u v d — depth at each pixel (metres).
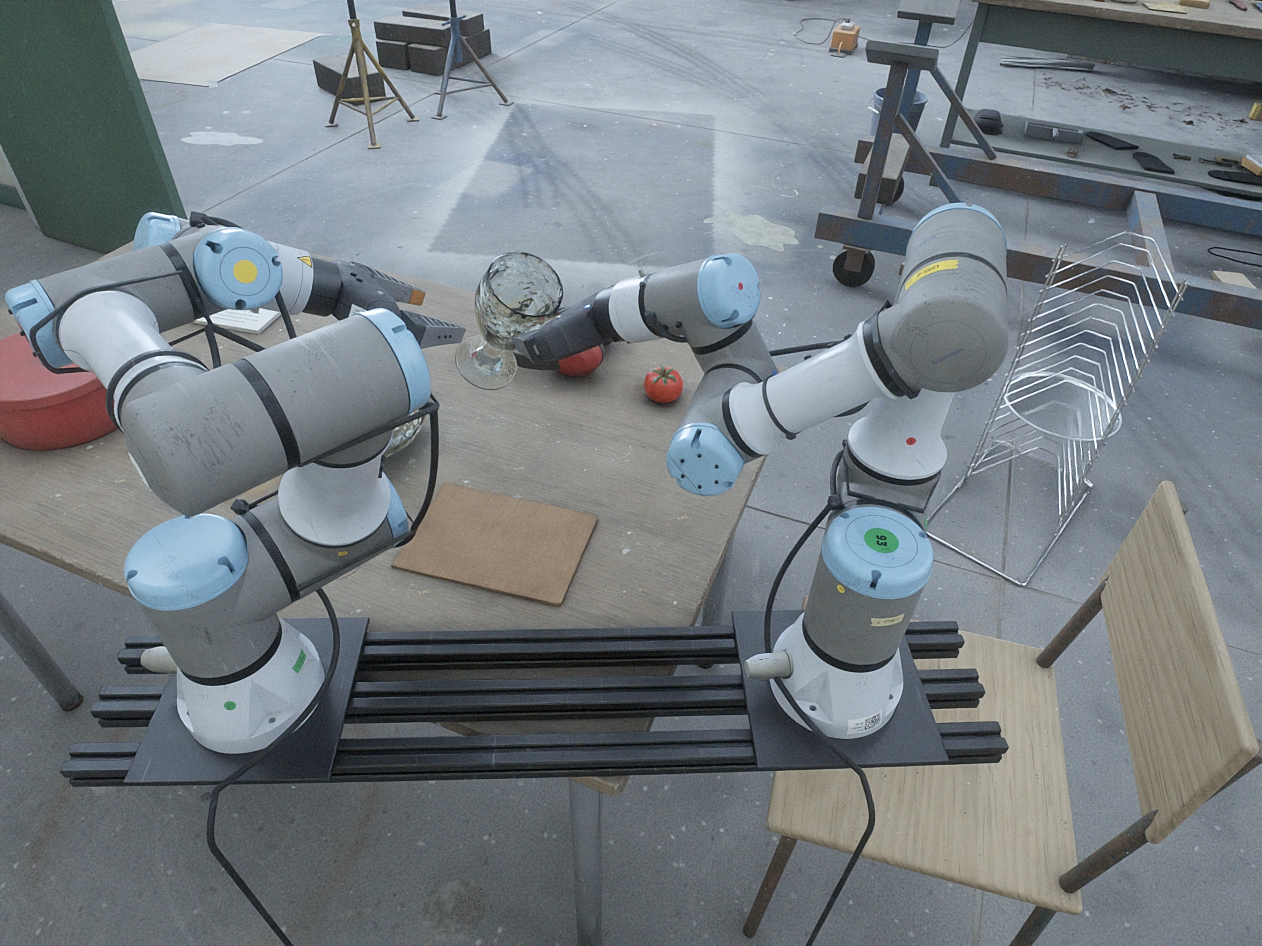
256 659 0.687
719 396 0.659
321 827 1.438
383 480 0.692
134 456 0.448
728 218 3.407
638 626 0.888
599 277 2.987
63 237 3.048
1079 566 1.974
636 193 3.573
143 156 2.583
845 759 0.719
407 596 0.908
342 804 1.472
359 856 1.403
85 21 2.328
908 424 0.687
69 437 1.070
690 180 3.704
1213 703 0.771
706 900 1.368
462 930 1.319
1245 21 3.005
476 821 1.457
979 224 0.598
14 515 0.981
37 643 1.478
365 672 0.832
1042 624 1.836
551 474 1.069
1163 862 1.435
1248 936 1.342
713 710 0.799
